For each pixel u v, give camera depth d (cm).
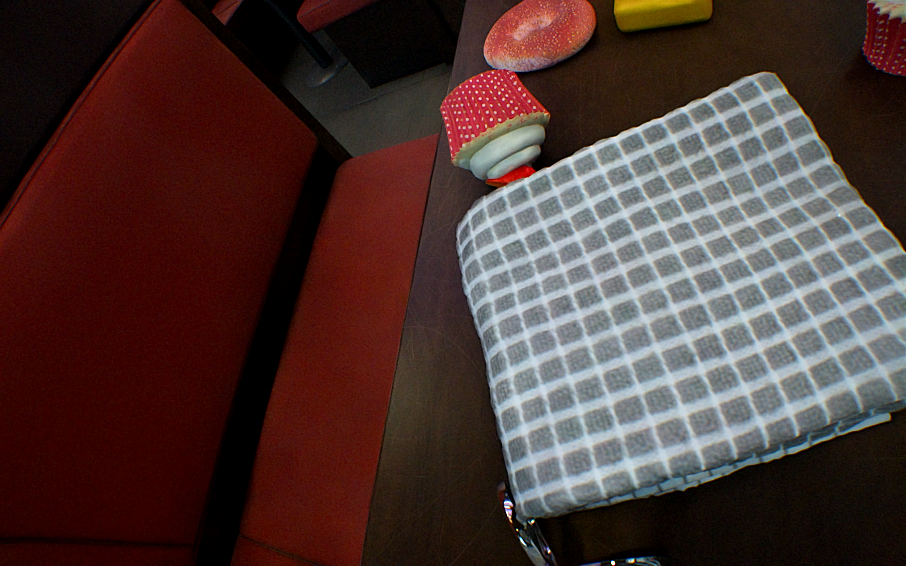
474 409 24.6
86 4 49.9
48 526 39.7
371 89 194.1
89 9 50.2
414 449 25.1
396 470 25.0
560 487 14.5
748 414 12.8
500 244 20.1
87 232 47.1
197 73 61.5
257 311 69.8
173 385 55.2
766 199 16.0
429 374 27.0
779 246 14.8
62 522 40.8
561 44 32.2
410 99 175.4
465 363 26.1
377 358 65.5
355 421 62.4
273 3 192.9
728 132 16.8
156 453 51.7
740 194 16.5
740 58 26.1
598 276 17.3
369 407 62.3
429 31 160.8
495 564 20.2
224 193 65.0
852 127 20.6
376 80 189.4
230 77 67.2
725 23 27.9
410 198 77.7
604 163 18.9
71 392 43.8
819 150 15.3
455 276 29.4
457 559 21.1
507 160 26.8
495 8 42.2
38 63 45.1
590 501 13.9
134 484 48.5
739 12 27.7
